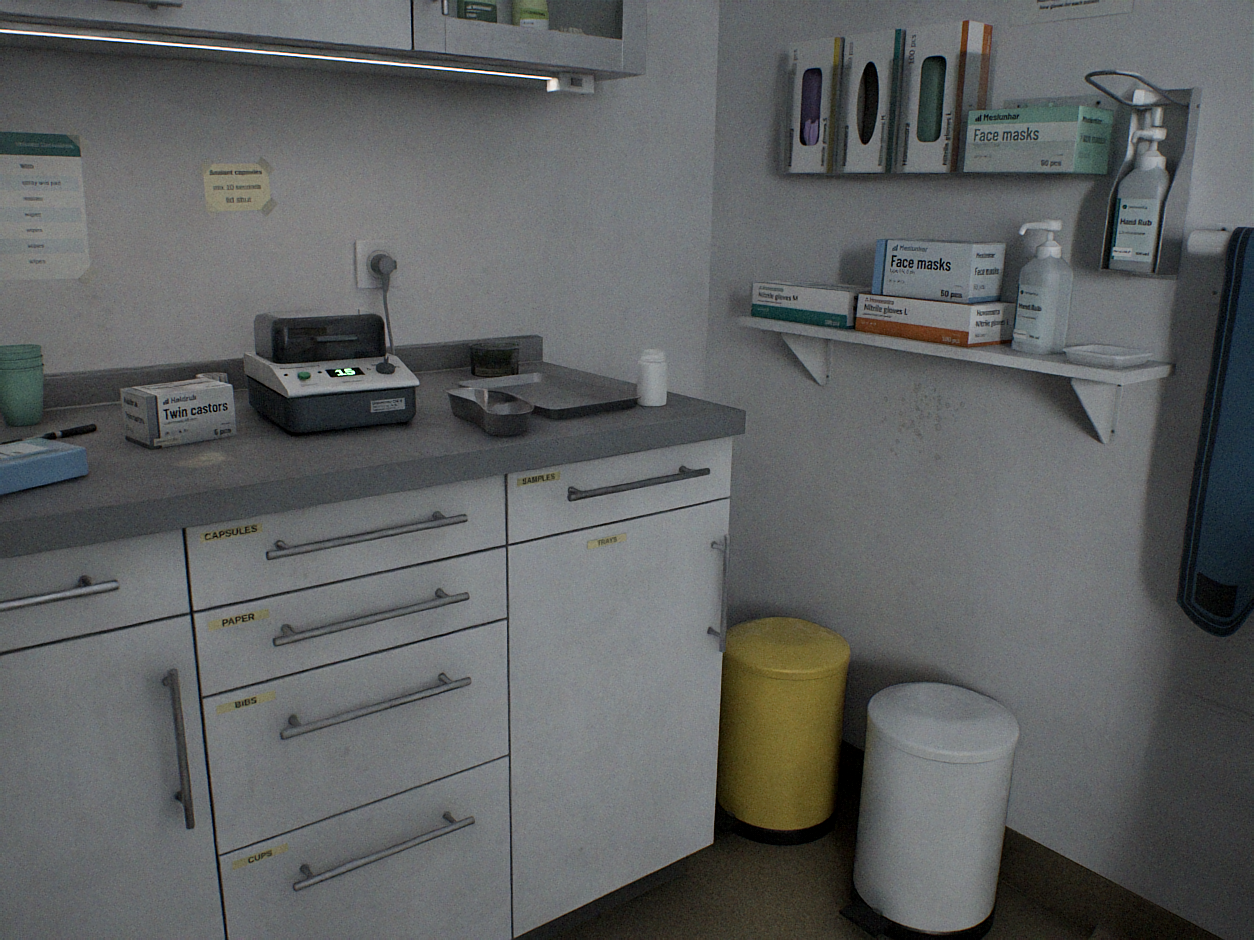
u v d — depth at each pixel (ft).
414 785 4.675
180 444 4.404
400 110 5.912
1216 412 4.637
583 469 4.891
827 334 6.111
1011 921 5.921
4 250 4.843
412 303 6.216
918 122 5.832
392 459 4.234
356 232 5.907
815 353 6.753
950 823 5.500
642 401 5.406
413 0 4.718
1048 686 5.871
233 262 5.520
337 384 4.635
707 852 6.535
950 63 5.532
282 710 4.195
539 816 5.184
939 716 5.602
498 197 6.421
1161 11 4.859
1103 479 5.440
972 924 5.708
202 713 4.005
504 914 5.179
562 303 6.882
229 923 4.244
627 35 5.472
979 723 5.549
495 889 5.106
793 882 6.255
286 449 4.365
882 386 6.517
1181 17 4.791
